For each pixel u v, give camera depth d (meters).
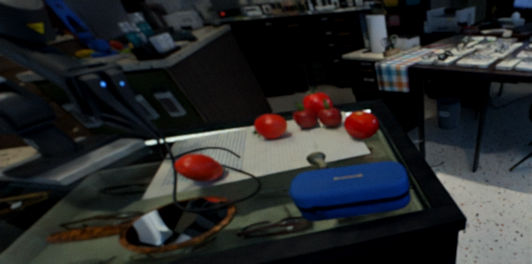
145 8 1.678
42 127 0.530
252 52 3.140
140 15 3.047
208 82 1.632
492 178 1.919
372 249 0.390
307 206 0.376
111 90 0.436
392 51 1.851
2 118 0.477
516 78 1.351
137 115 0.462
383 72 1.679
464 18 2.597
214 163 0.485
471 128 2.554
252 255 0.361
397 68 1.614
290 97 3.557
